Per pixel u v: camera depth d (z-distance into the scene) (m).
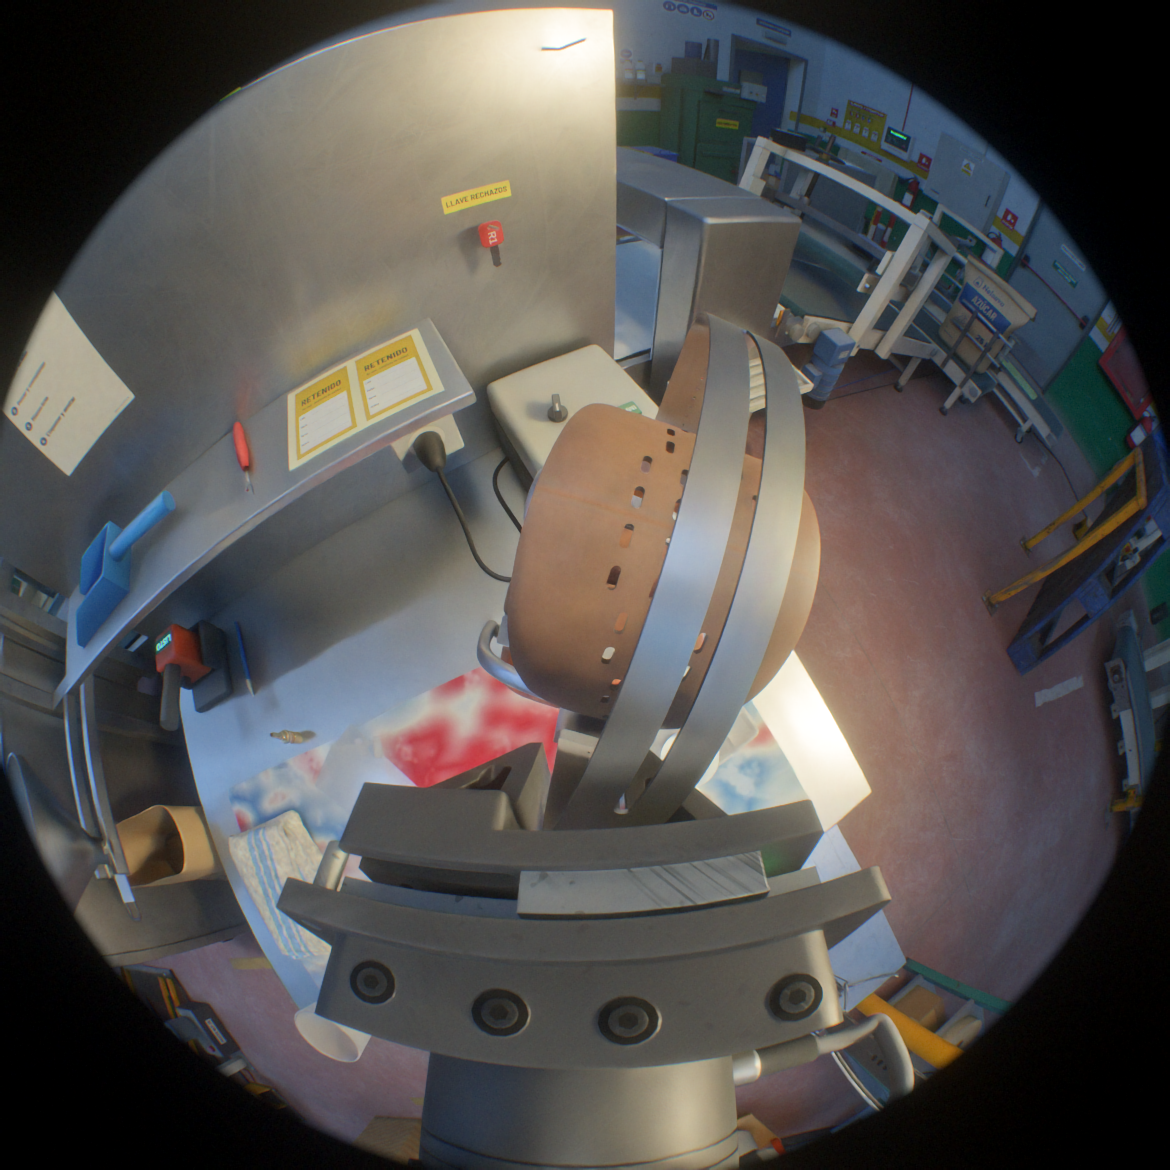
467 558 0.582
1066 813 0.887
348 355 0.380
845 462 1.637
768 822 0.061
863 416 1.745
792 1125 0.483
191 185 0.111
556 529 0.083
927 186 1.627
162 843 0.538
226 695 0.507
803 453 0.065
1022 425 1.616
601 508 0.084
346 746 0.490
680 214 0.529
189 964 0.806
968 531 1.497
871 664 1.318
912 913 0.931
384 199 0.246
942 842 1.026
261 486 0.319
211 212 0.151
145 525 0.284
